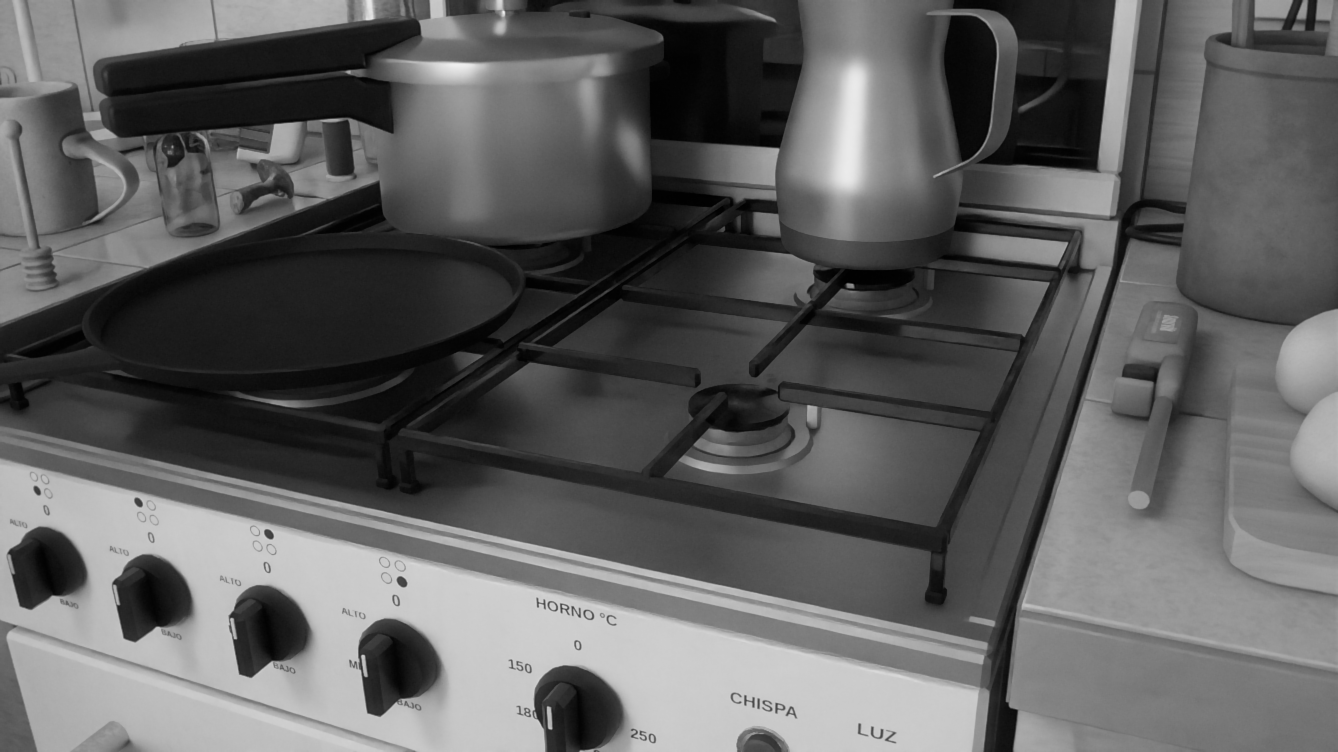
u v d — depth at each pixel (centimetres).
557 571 54.6
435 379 74.5
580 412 69.6
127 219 96.1
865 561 54.2
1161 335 62.5
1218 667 41.3
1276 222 68.1
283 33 81.9
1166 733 43.0
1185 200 94.2
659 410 69.7
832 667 51.0
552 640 56.8
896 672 49.9
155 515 65.3
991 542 55.5
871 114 77.0
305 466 63.8
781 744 53.3
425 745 63.1
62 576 68.7
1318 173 66.3
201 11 126.0
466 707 60.8
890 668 49.6
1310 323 54.0
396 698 60.1
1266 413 55.0
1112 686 43.2
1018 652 44.2
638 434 66.8
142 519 65.9
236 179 108.0
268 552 62.6
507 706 59.6
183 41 128.4
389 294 76.4
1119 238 91.1
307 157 115.8
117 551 67.8
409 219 88.3
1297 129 66.0
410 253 84.5
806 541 55.9
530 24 86.6
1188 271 73.9
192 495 62.8
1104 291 85.8
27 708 77.6
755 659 52.4
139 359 64.2
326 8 119.7
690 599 52.2
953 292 87.9
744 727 54.0
